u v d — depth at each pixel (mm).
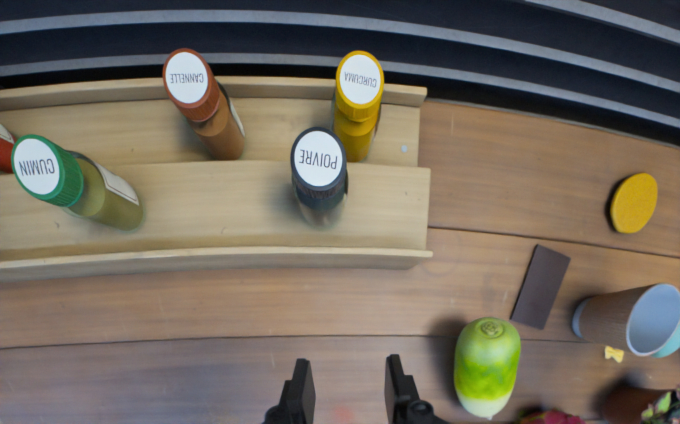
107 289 360
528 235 377
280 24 299
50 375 400
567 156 335
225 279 371
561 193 354
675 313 334
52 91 241
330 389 450
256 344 412
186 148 292
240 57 338
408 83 394
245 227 288
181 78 198
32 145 167
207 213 279
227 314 390
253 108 282
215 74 371
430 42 321
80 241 276
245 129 290
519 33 296
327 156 190
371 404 466
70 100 255
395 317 412
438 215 358
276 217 286
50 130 268
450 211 357
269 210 283
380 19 290
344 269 379
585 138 326
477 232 370
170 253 271
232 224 285
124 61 326
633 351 347
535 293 405
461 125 316
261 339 409
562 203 359
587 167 341
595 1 245
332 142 186
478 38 303
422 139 320
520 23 283
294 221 290
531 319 421
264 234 292
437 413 483
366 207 289
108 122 273
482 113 311
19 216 258
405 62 353
